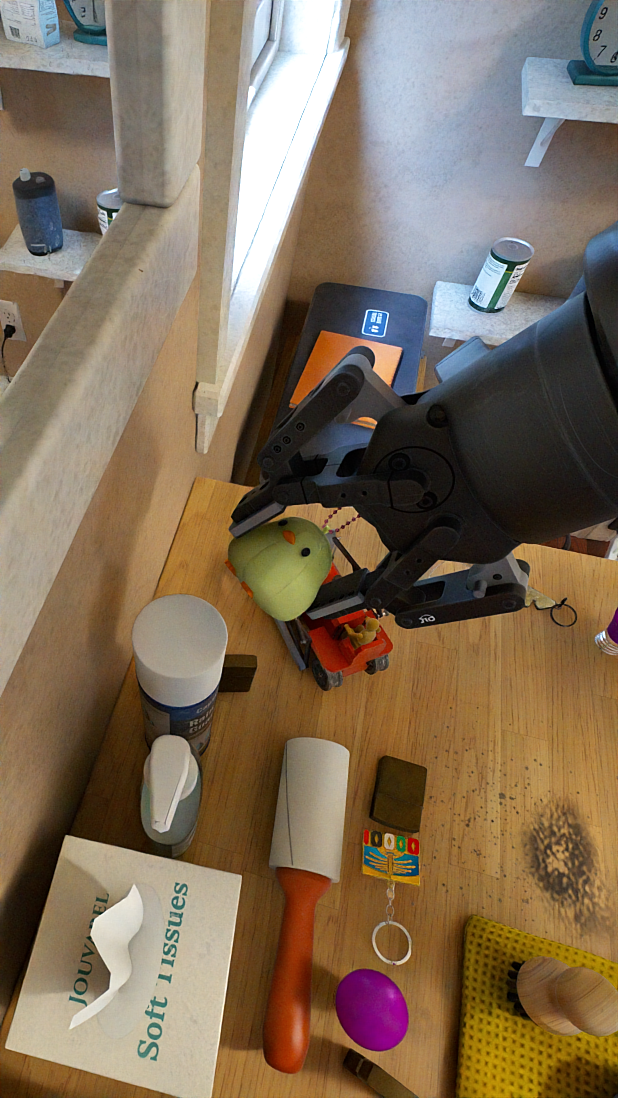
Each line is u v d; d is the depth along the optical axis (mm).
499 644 542
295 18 870
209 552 602
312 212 1168
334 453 262
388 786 466
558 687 520
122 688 529
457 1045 393
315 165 1099
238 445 1062
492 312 1140
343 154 1072
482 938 414
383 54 945
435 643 544
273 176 708
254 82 797
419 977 413
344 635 493
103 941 285
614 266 152
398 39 925
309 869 401
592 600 564
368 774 485
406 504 231
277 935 428
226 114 351
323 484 246
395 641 546
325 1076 386
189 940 318
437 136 1013
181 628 340
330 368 1039
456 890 440
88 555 339
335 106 1017
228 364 535
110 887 332
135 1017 300
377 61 954
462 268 1177
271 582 289
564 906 433
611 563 585
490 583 257
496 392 186
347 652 482
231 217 422
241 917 434
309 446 961
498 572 251
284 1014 370
